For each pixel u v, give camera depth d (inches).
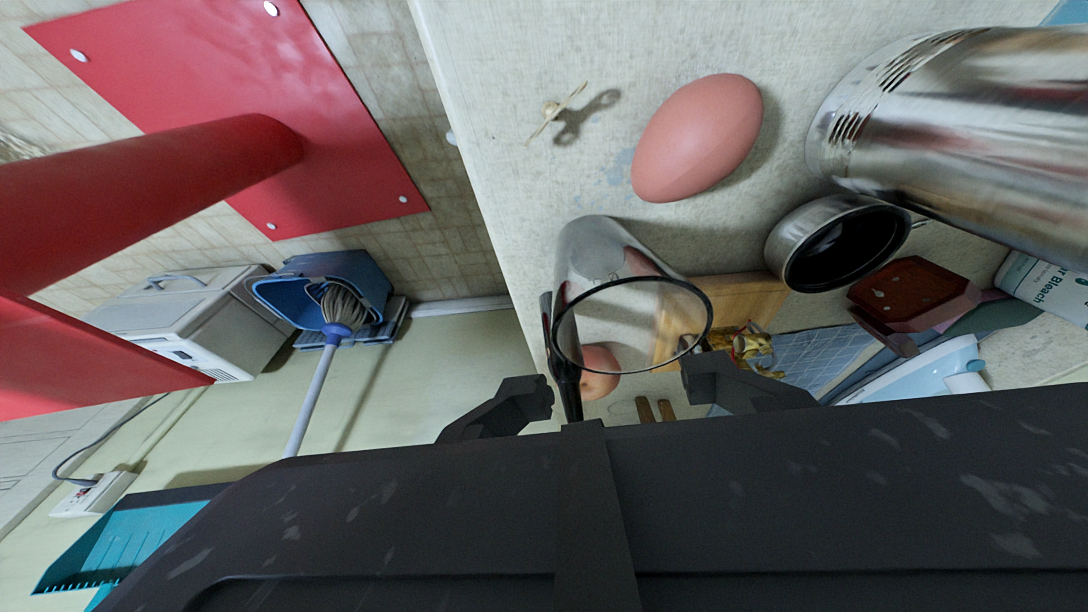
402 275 45.65
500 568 2.04
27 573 25.05
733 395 3.86
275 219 36.99
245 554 2.55
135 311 33.04
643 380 18.55
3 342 11.28
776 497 2.06
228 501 3.14
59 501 29.31
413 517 2.52
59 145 29.78
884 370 19.79
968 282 10.61
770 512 1.99
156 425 35.26
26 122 28.24
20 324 10.73
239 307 36.87
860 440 2.29
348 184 34.76
